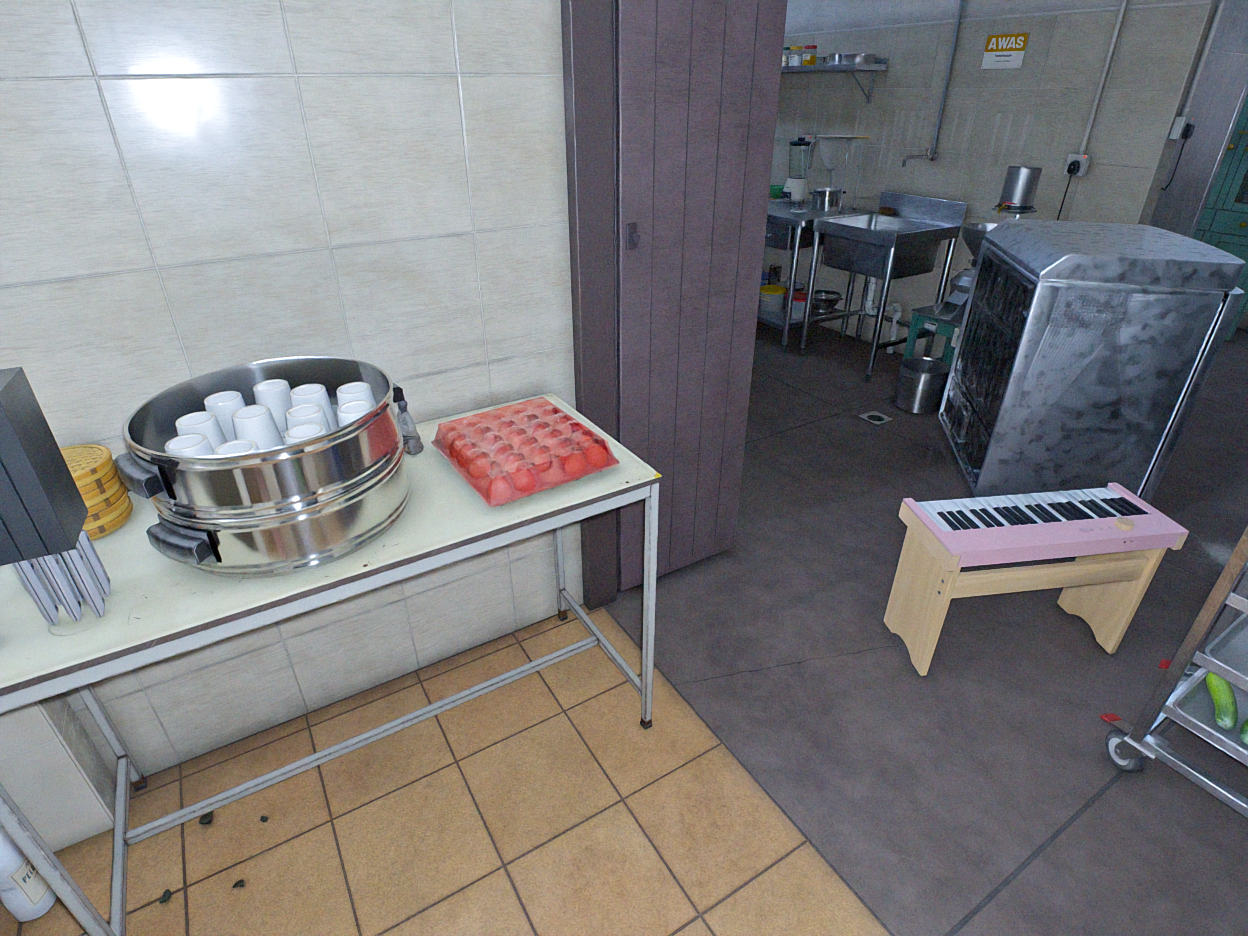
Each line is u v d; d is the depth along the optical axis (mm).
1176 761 1419
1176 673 1376
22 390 859
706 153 1603
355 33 1172
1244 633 1429
